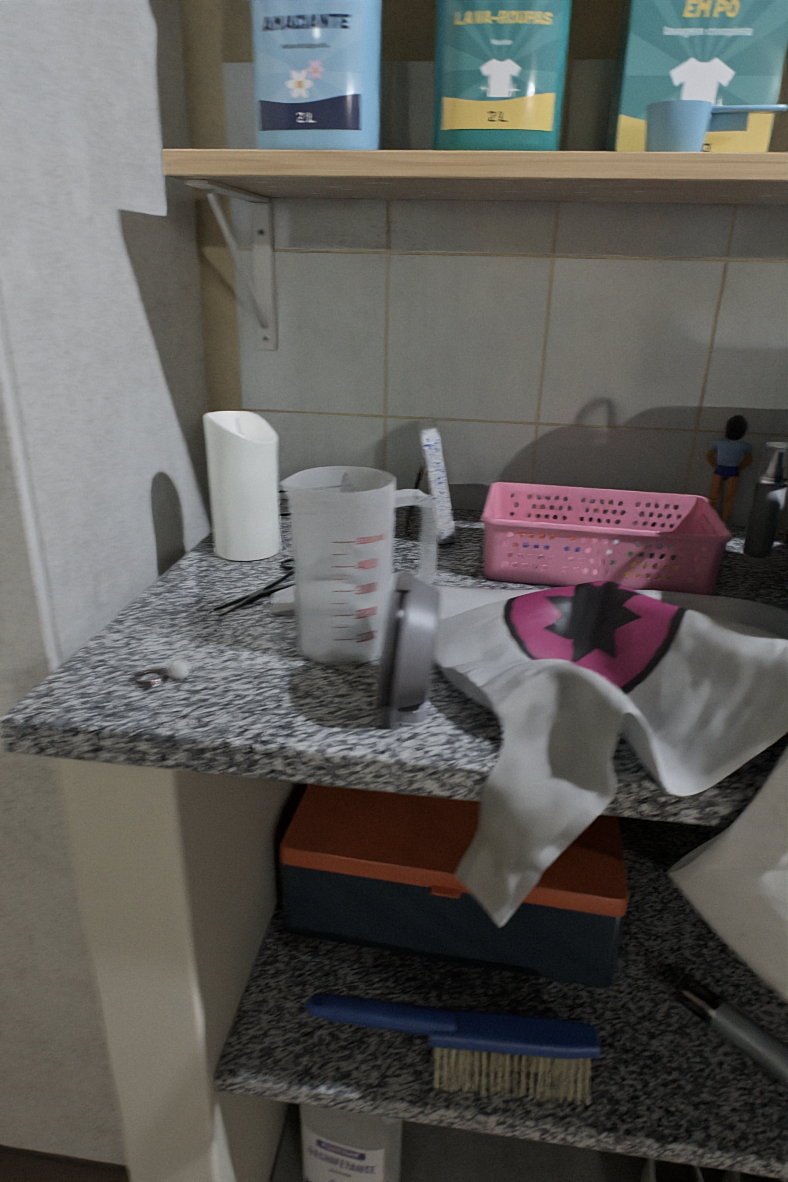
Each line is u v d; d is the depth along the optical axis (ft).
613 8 2.686
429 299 3.132
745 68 2.358
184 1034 2.306
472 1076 2.453
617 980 2.798
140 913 2.133
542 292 3.064
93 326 2.386
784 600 2.546
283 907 2.915
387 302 3.163
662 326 3.052
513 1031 2.383
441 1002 2.698
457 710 1.867
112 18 2.366
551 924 2.685
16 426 2.050
